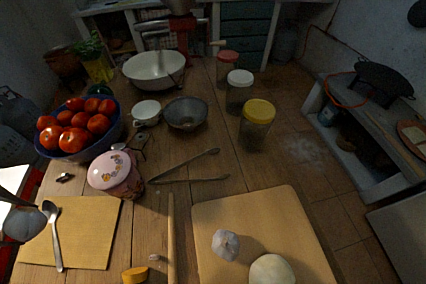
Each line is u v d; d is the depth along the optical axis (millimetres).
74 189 421
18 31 1432
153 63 743
